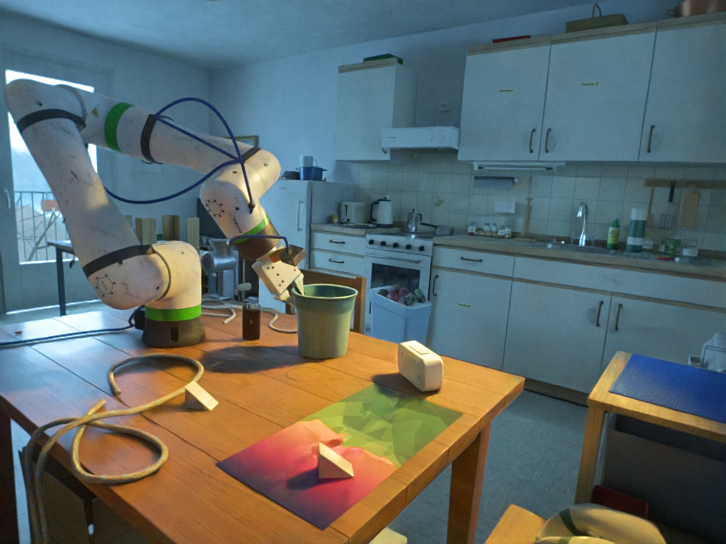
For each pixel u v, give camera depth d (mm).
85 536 1063
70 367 988
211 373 1001
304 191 3653
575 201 3076
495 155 3024
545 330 2717
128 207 4631
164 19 3580
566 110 2743
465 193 3525
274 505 591
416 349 1000
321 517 573
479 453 1048
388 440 763
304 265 3747
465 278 2978
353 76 3606
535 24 3094
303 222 3697
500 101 2965
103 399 830
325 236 3631
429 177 3687
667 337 2357
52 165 932
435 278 3069
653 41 2450
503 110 2960
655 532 794
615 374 1128
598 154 2670
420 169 3726
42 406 811
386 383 1000
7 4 3394
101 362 1026
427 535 1597
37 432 722
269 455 702
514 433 2345
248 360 1090
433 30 3524
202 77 5072
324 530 552
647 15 2722
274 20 3493
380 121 3509
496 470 2011
